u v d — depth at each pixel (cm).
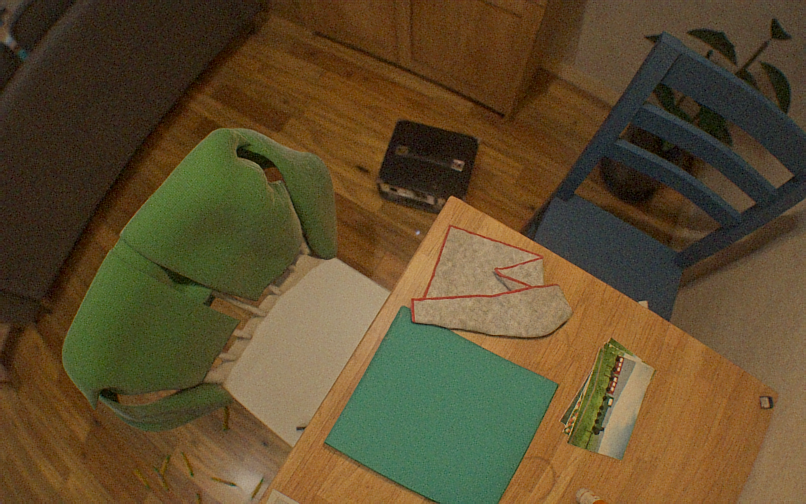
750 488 45.2
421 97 155.3
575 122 151.3
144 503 107.6
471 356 54.6
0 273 92.4
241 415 119.5
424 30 127.3
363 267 134.6
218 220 54.1
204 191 49.0
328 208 82.8
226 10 138.6
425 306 55.2
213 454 115.1
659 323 55.2
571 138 149.0
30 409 115.7
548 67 156.7
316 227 77.5
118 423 116.9
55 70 85.2
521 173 144.4
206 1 126.5
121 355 47.0
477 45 120.6
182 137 152.8
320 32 158.5
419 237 137.5
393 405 52.2
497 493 47.0
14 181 87.6
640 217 138.6
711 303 92.4
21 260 100.7
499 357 54.4
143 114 129.5
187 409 66.2
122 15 97.6
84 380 41.1
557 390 52.9
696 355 53.4
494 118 151.9
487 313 54.9
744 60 95.8
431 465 48.8
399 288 57.9
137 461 112.7
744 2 79.7
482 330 54.3
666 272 86.3
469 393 52.8
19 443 109.8
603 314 56.0
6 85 80.0
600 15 120.4
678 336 54.5
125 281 45.2
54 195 106.5
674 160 122.5
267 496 48.6
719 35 76.5
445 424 51.2
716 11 89.5
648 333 54.9
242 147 58.8
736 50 95.3
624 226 90.0
